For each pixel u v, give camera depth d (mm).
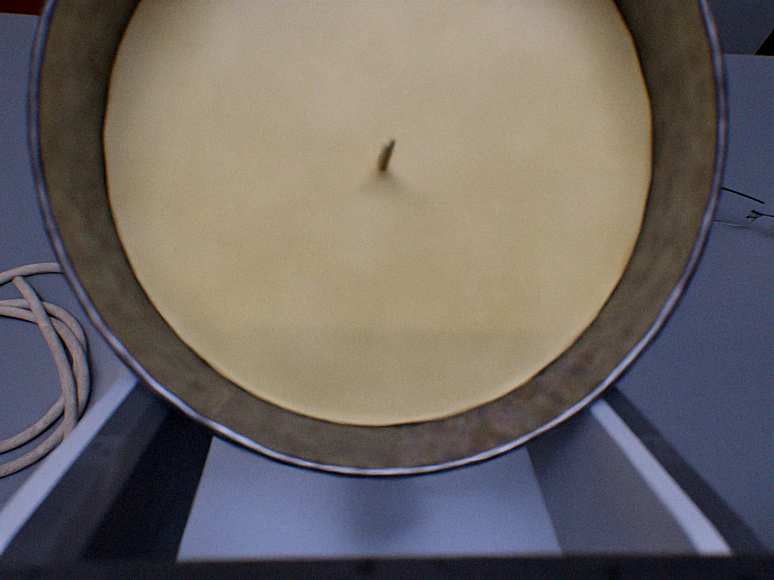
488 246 84
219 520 333
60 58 69
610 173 84
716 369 383
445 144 82
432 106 82
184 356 81
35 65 66
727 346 391
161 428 71
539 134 83
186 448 82
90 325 392
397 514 335
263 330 85
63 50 69
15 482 342
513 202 84
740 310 405
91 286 71
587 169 84
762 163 471
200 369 82
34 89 66
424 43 81
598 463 72
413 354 86
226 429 73
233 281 84
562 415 73
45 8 65
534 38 81
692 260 71
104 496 57
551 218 84
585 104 82
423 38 81
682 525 54
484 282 85
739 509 340
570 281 86
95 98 77
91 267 73
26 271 405
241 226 83
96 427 66
